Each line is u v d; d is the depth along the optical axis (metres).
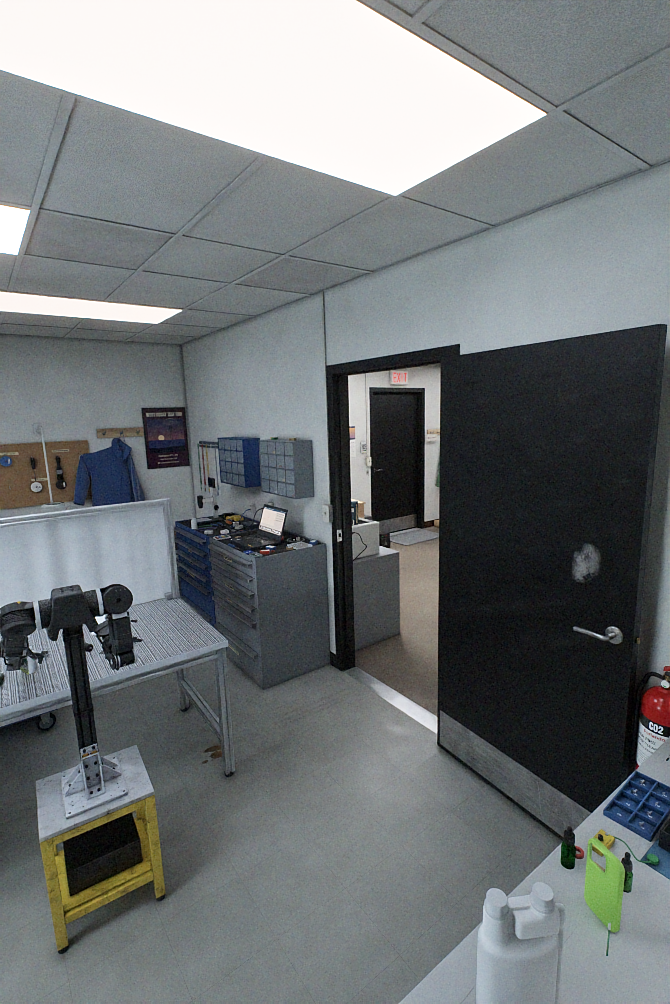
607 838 1.112
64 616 1.672
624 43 1.063
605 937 0.918
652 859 1.061
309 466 3.456
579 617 1.890
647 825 1.157
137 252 2.301
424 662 3.620
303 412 3.487
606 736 1.856
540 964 0.727
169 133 1.350
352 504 3.852
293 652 3.424
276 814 2.279
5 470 4.401
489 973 0.738
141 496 5.048
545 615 2.018
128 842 1.854
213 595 3.854
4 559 2.496
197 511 5.474
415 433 7.529
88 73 1.096
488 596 2.265
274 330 3.655
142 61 1.064
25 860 2.077
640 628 1.841
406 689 3.274
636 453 1.640
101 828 1.921
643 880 1.026
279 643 3.343
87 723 1.785
